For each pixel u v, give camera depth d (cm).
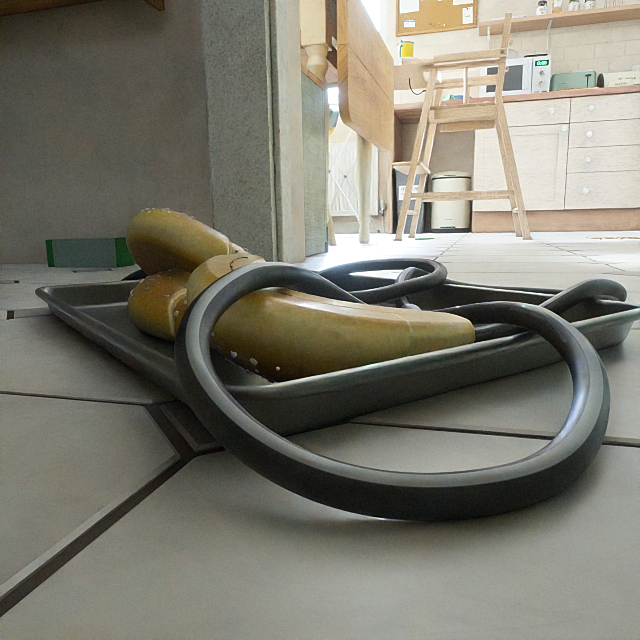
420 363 22.2
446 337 25.8
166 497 16.2
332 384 19.8
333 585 12.1
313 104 140.3
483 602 11.5
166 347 36.2
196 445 20.1
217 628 10.9
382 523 14.6
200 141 113.1
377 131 188.2
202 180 114.5
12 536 14.3
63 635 10.8
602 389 19.5
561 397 24.7
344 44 144.8
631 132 350.6
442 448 19.3
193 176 114.9
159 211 43.9
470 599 11.6
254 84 98.0
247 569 12.7
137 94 115.1
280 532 14.2
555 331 24.2
